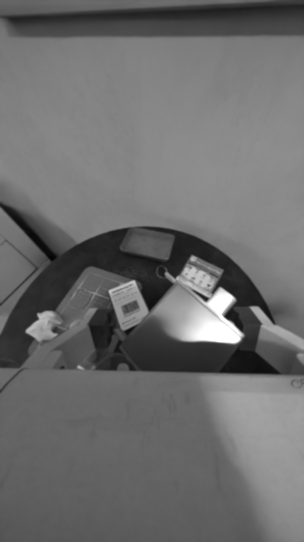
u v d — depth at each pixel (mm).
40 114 484
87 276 449
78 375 55
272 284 623
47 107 459
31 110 487
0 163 759
